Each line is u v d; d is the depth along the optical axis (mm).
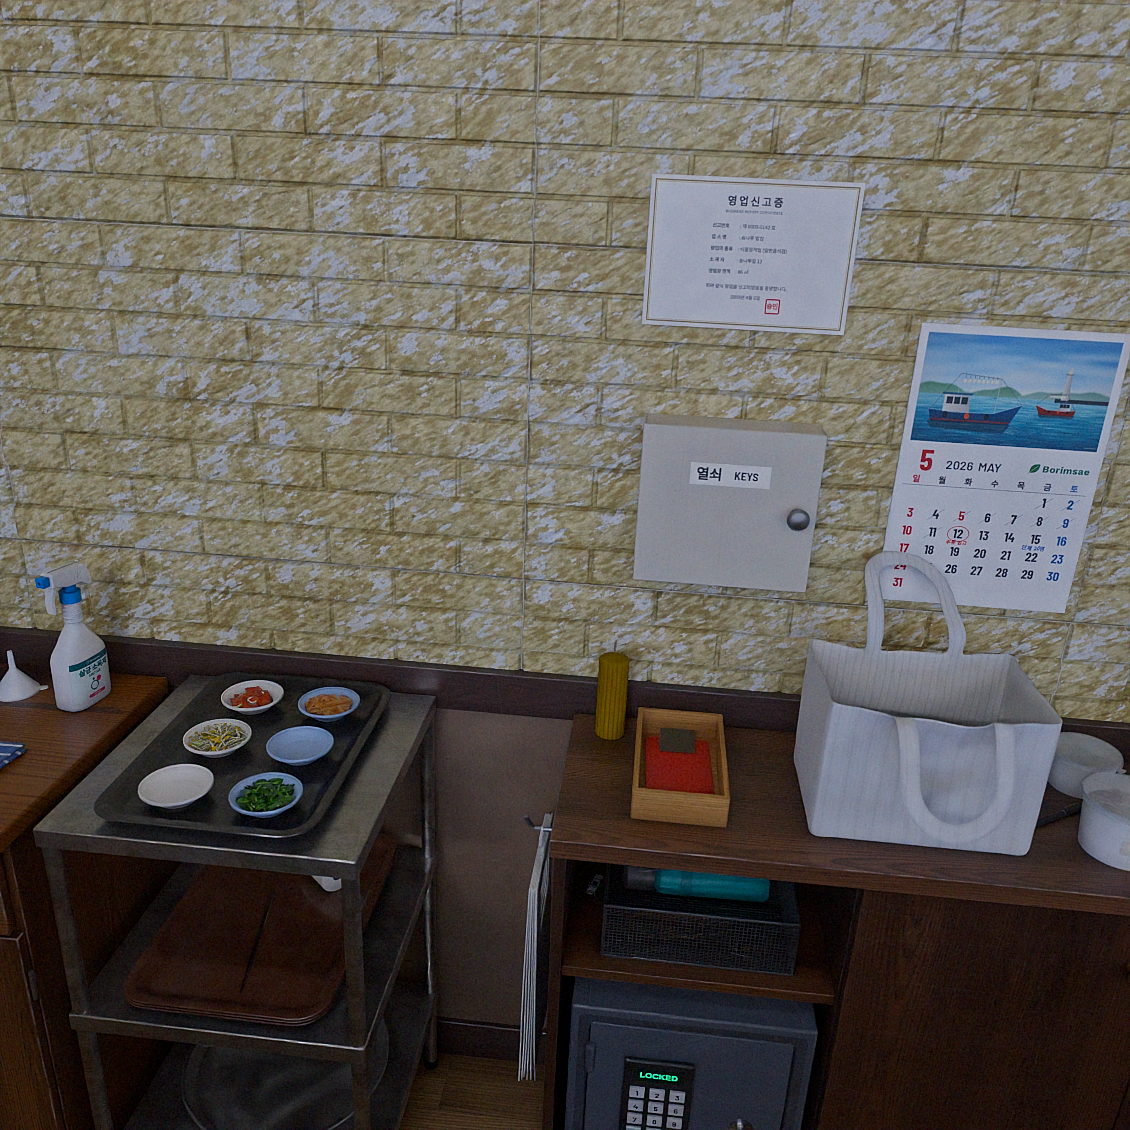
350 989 1347
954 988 1387
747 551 1478
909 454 1476
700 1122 1553
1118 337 1385
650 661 1661
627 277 1429
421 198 1419
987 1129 1476
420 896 1690
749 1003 1508
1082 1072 1418
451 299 1467
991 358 1413
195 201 1452
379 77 1370
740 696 1636
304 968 1503
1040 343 1399
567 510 1571
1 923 1366
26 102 1425
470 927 1901
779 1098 1517
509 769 1759
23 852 1372
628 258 1419
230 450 1591
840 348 1435
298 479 1597
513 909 1874
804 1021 1479
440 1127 1855
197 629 1720
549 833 1623
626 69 1330
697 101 1342
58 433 1616
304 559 1650
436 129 1382
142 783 1363
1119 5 1248
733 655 1632
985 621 1567
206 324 1519
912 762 1221
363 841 1304
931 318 1408
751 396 1479
